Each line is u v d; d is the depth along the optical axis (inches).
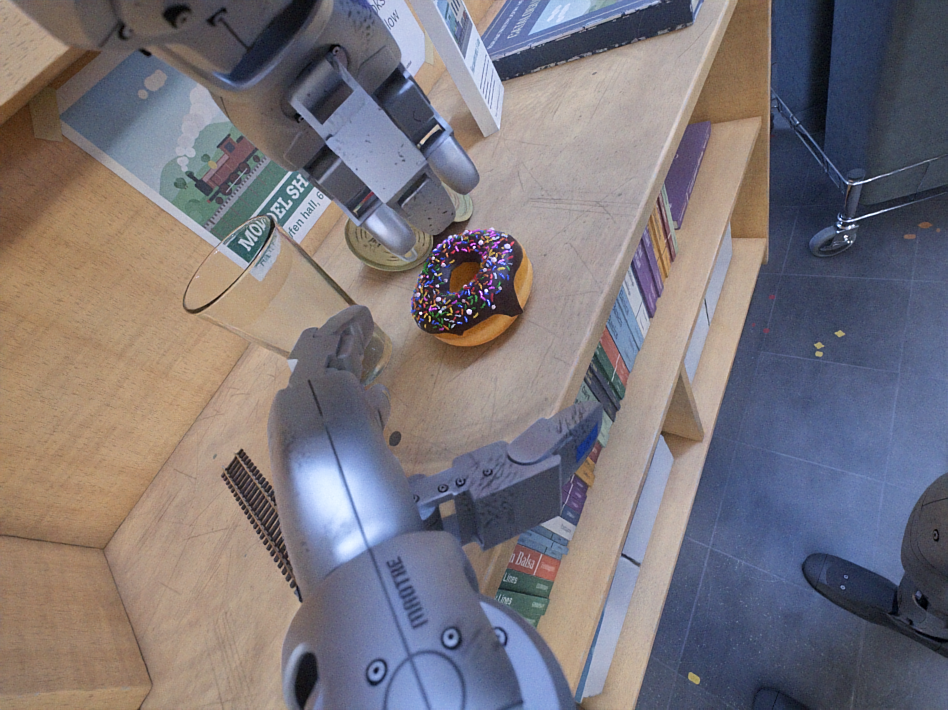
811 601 27.96
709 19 15.97
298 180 21.52
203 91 17.90
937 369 30.94
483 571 9.38
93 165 15.72
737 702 27.25
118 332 17.05
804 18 34.30
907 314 33.63
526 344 12.15
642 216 12.82
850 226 35.96
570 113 17.40
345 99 7.13
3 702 10.02
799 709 25.25
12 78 11.72
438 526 5.69
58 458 16.27
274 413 5.79
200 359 19.45
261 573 12.65
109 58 15.57
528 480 5.73
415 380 13.69
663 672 29.78
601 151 15.07
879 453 30.12
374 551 4.12
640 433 22.68
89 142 15.52
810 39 34.91
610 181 14.00
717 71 28.85
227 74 5.88
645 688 29.81
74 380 16.27
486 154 19.12
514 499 5.76
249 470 15.44
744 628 28.89
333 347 7.55
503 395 11.61
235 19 4.27
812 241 38.24
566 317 11.94
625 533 20.80
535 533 18.30
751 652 28.12
